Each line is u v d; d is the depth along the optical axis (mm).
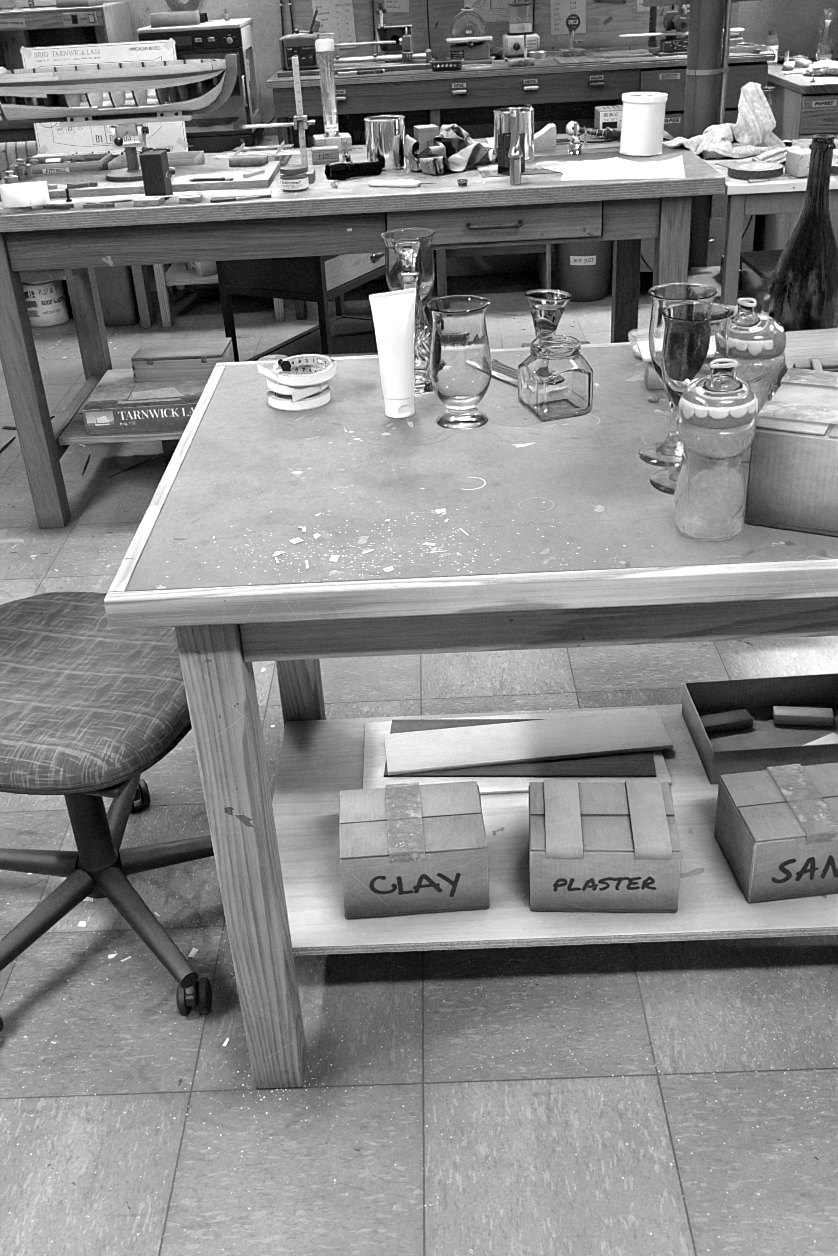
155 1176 1467
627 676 2395
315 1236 1388
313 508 1315
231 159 3053
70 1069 1615
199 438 1523
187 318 4923
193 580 1178
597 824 1551
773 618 1236
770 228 4626
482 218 2774
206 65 2837
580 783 1626
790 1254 1341
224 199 2734
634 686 2362
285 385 1599
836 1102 1510
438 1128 1506
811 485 1173
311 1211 1416
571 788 1612
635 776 1795
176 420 3116
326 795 1805
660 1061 1578
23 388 2974
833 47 4880
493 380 1663
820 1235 1358
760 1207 1392
